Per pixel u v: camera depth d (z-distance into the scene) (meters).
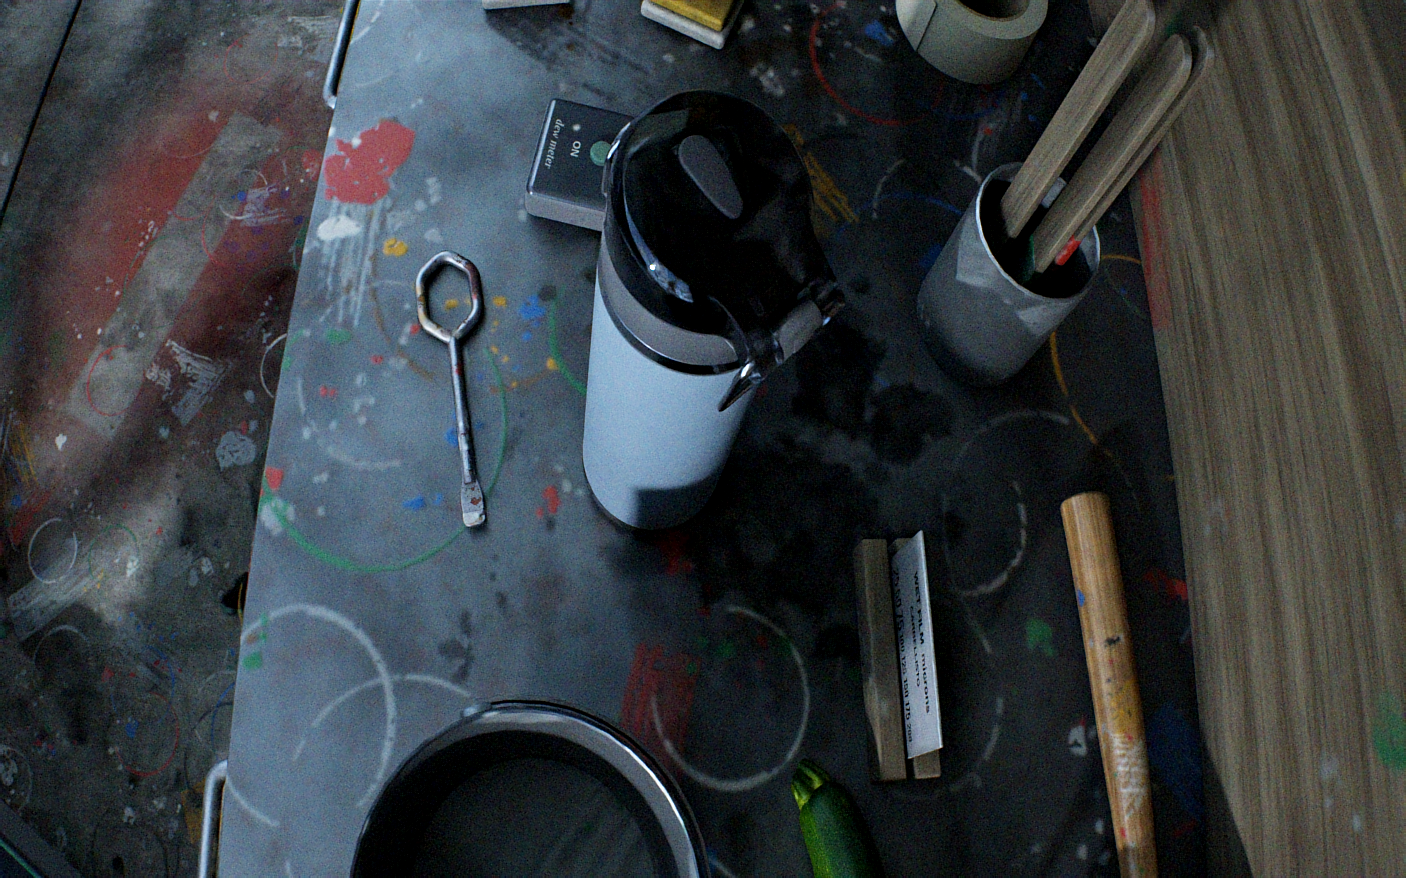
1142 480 0.623
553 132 0.601
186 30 1.608
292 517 0.524
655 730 0.521
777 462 0.582
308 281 0.570
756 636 0.546
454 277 0.587
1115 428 0.632
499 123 0.628
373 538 0.528
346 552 0.523
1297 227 0.502
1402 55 0.248
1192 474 0.605
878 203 0.656
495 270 0.593
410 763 0.376
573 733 0.412
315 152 1.563
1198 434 0.600
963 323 0.578
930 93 0.697
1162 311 0.651
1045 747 0.552
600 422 0.455
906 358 0.620
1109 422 0.632
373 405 0.552
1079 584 0.570
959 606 0.572
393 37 0.638
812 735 0.533
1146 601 0.595
